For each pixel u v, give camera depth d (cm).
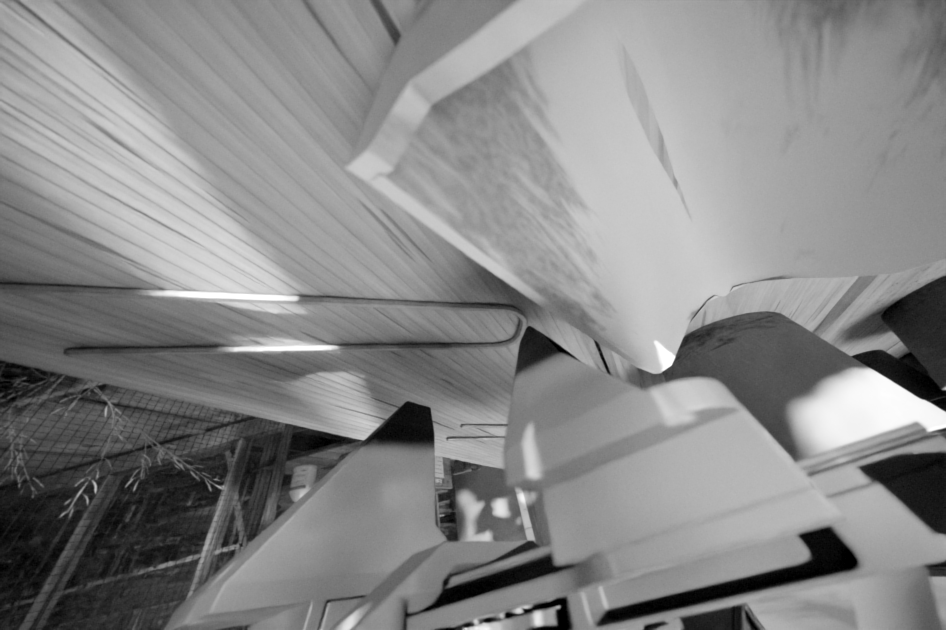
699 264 14.4
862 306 22.9
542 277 6.7
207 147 7.1
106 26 5.4
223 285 10.2
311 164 7.8
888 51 6.0
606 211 9.5
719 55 7.2
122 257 8.7
